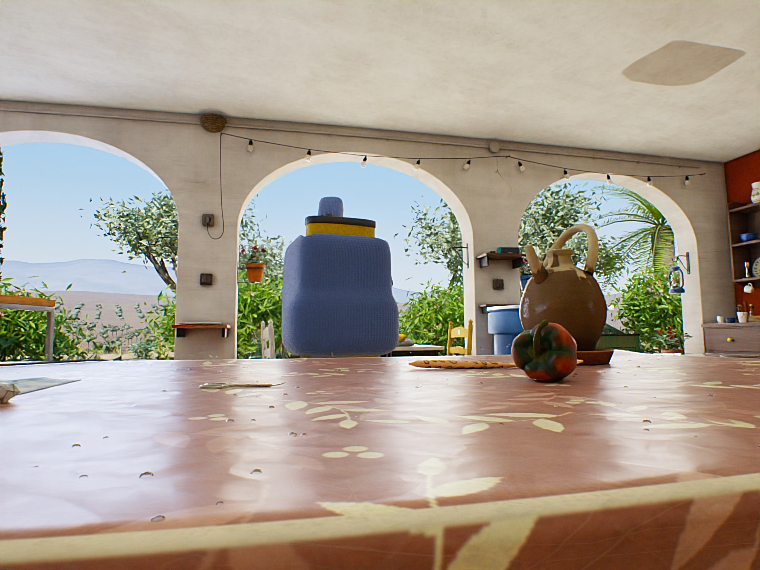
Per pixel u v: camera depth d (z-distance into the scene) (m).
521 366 0.607
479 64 2.835
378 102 3.304
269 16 2.386
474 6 2.322
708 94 3.172
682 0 2.259
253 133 3.523
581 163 4.118
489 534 0.140
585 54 2.726
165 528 0.133
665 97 3.222
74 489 0.178
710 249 4.336
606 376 0.670
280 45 2.633
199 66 2.828
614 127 3.708
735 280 4.120
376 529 0.132
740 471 0.181
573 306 0.911
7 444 0.265
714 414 0.348
